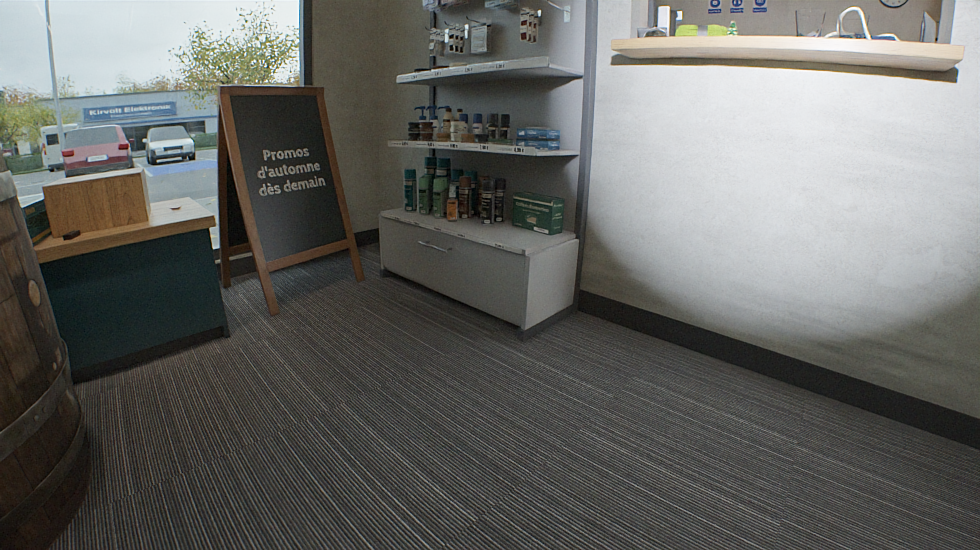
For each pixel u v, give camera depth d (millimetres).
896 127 753
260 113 1476
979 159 632
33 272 554
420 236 1658
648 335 1415
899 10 2537
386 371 1191
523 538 668
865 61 734
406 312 1577
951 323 736
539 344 1362
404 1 1896
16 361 472
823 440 836
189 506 663
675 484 770
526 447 903
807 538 593
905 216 782
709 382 1123
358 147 2232
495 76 1462
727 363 1217
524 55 1469
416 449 890
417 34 1889
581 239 1499
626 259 1424
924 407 799
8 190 500
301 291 1743
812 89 877
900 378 846
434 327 1466
